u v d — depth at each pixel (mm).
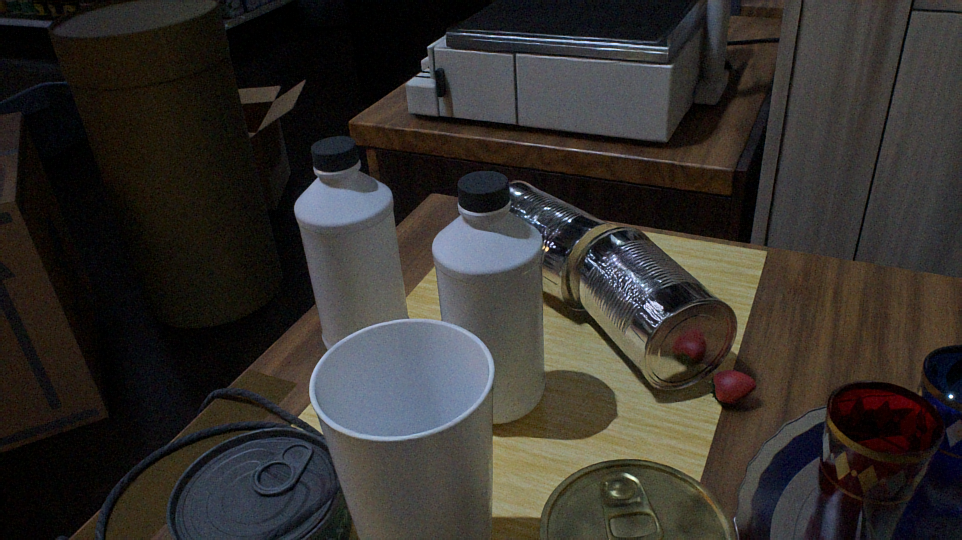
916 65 715
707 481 487
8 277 1660
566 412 546
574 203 953
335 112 3569
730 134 919
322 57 4287
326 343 593
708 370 561
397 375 419
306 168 3078
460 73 954
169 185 1973
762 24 1273
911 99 732
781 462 480
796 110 786
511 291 469
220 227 2089
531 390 522
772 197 860
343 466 360
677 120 915
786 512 461
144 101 1851
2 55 4822
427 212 807
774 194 843
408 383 423
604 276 574
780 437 487
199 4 1991
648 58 844
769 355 583
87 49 1776
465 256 463
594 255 591
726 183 854
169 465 530
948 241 786
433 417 434
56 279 1788
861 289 645
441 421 434
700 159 868
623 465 358
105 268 2536
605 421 536
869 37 722
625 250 578
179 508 447
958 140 733
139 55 1790
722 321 539
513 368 502
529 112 942
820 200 824
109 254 2612
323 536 431
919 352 574
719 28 947
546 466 506
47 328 1751
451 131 982
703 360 552
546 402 556
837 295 640
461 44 932
